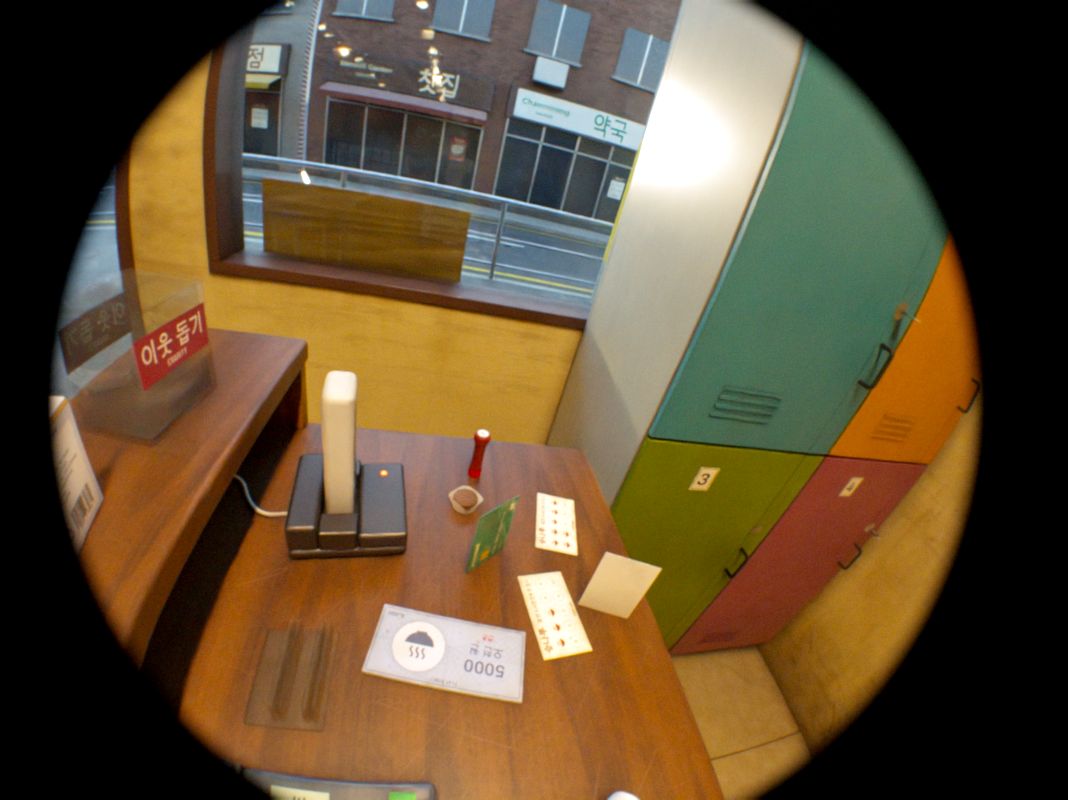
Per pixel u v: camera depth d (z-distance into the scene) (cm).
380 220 103.0
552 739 29.5
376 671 30.8
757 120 50.5
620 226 91.8
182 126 70.4
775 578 106.8
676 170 70.4
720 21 57.6
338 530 37.4
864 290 60.2
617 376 85.1
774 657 131.7
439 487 51.0
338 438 34.9
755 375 66.5
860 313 62.5
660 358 70.1
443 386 112.9
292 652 30.7
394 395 112.3
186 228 81.7
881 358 68.6
